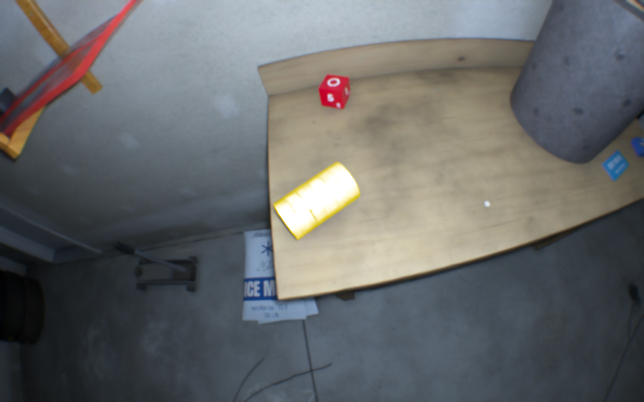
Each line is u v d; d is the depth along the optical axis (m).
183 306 1.297
